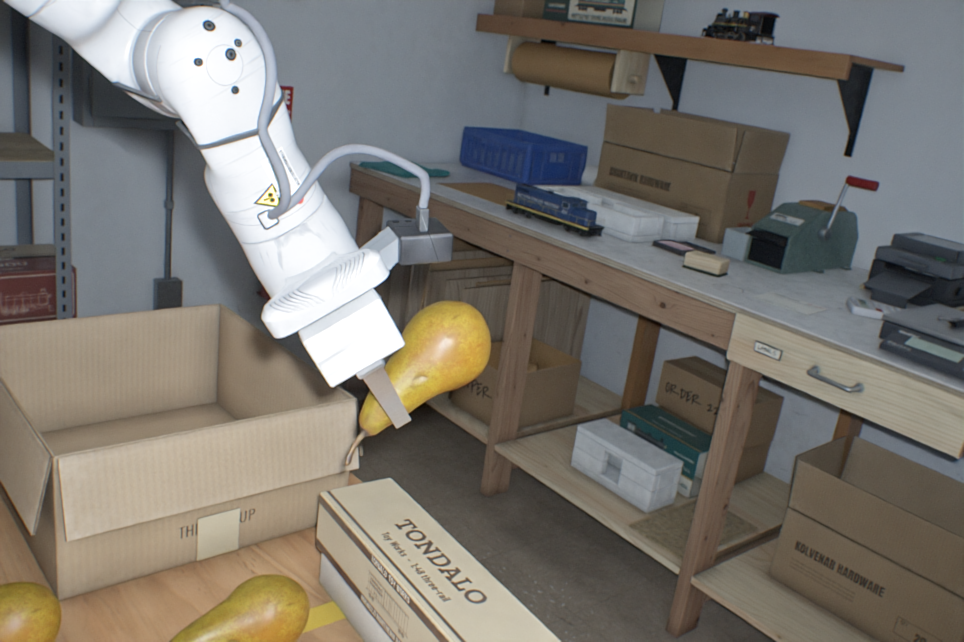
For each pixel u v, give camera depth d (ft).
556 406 9.585
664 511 7.957
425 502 8.792
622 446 8.158
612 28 9.007
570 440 9.183
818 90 8.357
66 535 2.650
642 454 8.049
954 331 5.596
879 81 7.884
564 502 9.169
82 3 1.584
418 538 2.770
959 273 6.790
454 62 10.768
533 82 10.546
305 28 9.413
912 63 7.637
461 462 9.722
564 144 10.903
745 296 6.519
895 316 5.765
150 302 9.323
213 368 4.244
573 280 7.539
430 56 10.522
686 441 8.363
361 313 1.990
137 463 2.780
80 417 3.879
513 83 11.456
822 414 8.660
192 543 3.047
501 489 9.150
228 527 3.122
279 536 3.300
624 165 9.128
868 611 6.532
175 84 1.690
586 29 9.290
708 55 8.128
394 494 3.012
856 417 8.035
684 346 9.929
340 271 1.921
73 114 8.200
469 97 11.085
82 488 2.672
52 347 3.698
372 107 10.252
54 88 6.710
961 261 6.870
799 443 8.893
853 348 5.590
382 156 2.033
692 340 9.832
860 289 7.293
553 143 11.053
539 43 10.430
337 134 10.080
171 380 4.118
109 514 2.734
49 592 2.506
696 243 8.236
